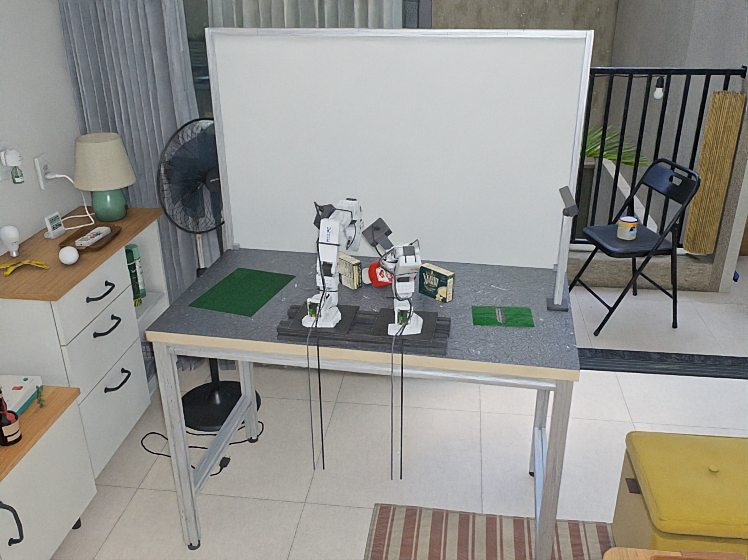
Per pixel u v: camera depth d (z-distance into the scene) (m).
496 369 1.731
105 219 2.649
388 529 2.295
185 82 2.647
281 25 2.606
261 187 2.326
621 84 6.705
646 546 1.863
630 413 2.879
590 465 2.587
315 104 2.174
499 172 2.149
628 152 4.301
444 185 2.200
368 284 2.150
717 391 3.019
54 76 2.630
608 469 2.565
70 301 2.174
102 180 2.540
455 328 1.887
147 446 2.716
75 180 2.579
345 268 2.109
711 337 3.448
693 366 3.189
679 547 1.797
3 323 2.154
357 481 2.521
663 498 1.829
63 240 2.430
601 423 2.820
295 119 2.207
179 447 2.060
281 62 2.141
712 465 1.949
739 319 3.616
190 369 3.161
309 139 2.225
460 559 2.177
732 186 3.659
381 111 2.143
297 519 2.352
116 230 2.556
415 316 1.822
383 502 2.421
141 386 2.699
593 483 2.498
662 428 2.785
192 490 2.159
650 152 5.560
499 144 2.114
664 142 5.187
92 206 2.645
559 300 1.980
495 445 2.699
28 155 2.494
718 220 3.717
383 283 2.098
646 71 3.579
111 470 2.590
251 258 2.349
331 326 1.803
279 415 2.893
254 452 2.676
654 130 5.473
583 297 3.871
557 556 2.184
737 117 3.475
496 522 2.319
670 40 5.152
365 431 2.788
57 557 2.212
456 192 2.202
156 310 2.978
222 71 2.189
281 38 2.111
